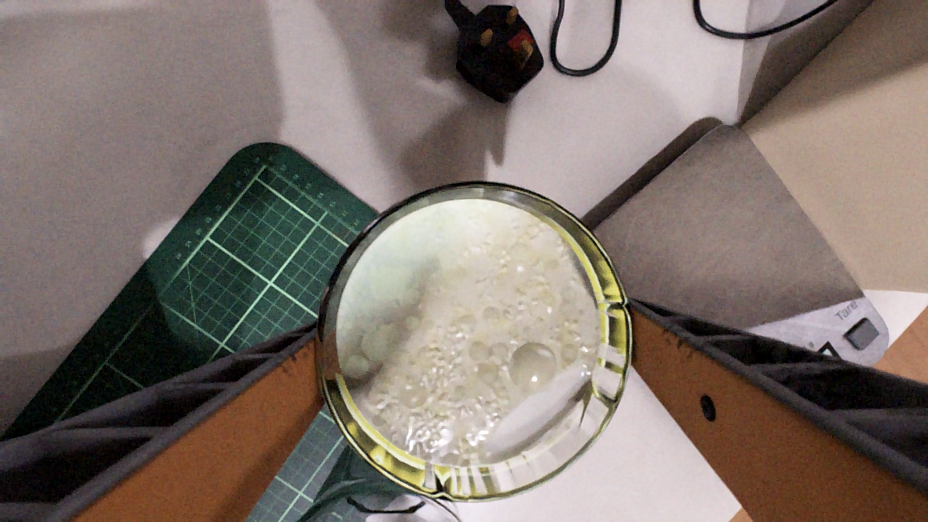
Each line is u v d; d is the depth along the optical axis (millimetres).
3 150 239
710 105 292
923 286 260
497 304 119
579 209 280
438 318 116
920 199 225
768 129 266
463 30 247
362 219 260
